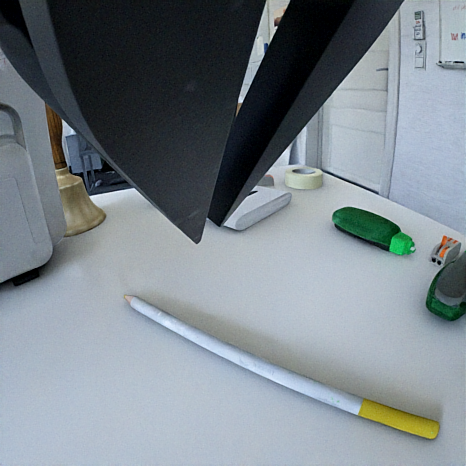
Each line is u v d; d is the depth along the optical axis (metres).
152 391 0.131
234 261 0.241
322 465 0.092
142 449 0.102
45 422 0.109
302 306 0.185
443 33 1.039
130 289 0.210
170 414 0.119
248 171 0.064
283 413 0.117
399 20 1.257
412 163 1.476
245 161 0.063
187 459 0.099
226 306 0.190
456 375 0.118
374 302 0.181
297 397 0.124
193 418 0.117
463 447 0.084
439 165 1.305
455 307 0.148
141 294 0.205
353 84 1.956
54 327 0.171
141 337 0.166
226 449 0.103
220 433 0.110
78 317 0.181
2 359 0.141
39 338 0.161
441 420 0.099
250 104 0.054
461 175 1.189
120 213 0.354
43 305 0.192
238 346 0.158
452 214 1.280
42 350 0.152
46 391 0.125
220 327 0.172
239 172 0.066
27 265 0.219
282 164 2.774
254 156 0.060
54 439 0.101
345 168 2.292
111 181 2.581
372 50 1.699
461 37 0.960
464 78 1.036
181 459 0.099
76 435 0.105
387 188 1.679
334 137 2.334
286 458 0.097
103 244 0.279
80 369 0.141
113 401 0.124
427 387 0.117
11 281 0.220
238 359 0.141
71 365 0.143
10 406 0.113
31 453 0.093
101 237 0.294
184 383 0.135
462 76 1.042
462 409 0.100
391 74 1.434
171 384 0.135
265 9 2.528
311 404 0.120
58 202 0.265
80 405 0.120
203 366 0.145
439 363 0.128
